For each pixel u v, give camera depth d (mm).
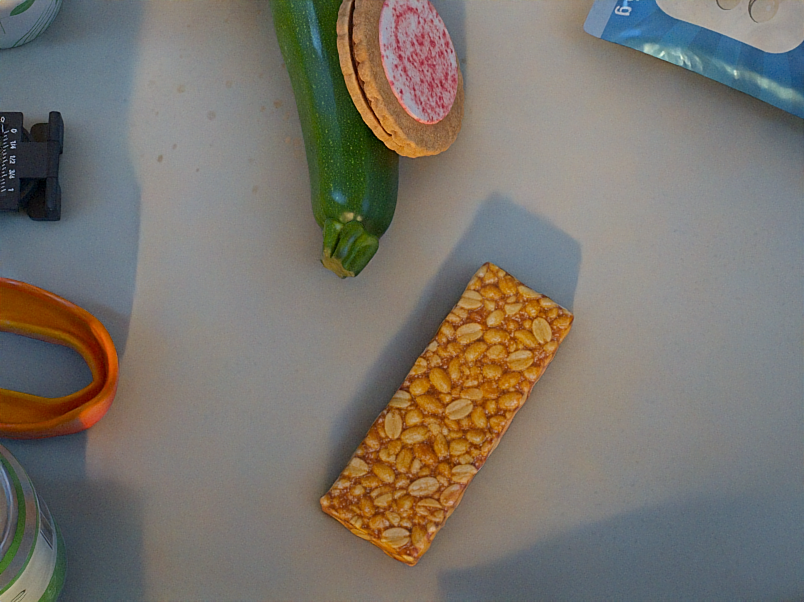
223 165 774
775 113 796
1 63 790
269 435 723
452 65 782
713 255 766
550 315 736
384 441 710
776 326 753
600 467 723
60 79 788
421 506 699
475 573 702
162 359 735
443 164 779
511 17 811
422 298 752
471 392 720
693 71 786
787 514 717
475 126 787
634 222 771
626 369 742
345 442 723
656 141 788
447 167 778
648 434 730
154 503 708
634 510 716
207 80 791
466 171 778
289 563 700
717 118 794
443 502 700
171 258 754
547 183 777
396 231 765
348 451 722
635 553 708
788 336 751
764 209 776
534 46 805
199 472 715
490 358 727
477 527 710
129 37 798
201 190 768
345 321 746
